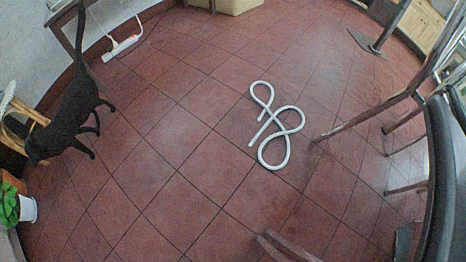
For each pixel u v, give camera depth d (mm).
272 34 838
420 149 536
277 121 574
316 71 713
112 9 669
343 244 396
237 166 517
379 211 430
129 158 520
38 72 454
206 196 476
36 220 354
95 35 694
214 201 471
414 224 369
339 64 756
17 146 284
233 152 536
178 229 431
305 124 583
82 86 394
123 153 527
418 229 350
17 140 337
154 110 603
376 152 535
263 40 804
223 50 755
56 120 321
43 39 378
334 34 917
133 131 565
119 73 705
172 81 666
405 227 363
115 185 477
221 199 473
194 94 634
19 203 283
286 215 451
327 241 407
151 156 526
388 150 538
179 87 650
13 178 316
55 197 427
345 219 433
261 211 458
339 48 834
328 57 775
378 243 374
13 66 258
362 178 491
